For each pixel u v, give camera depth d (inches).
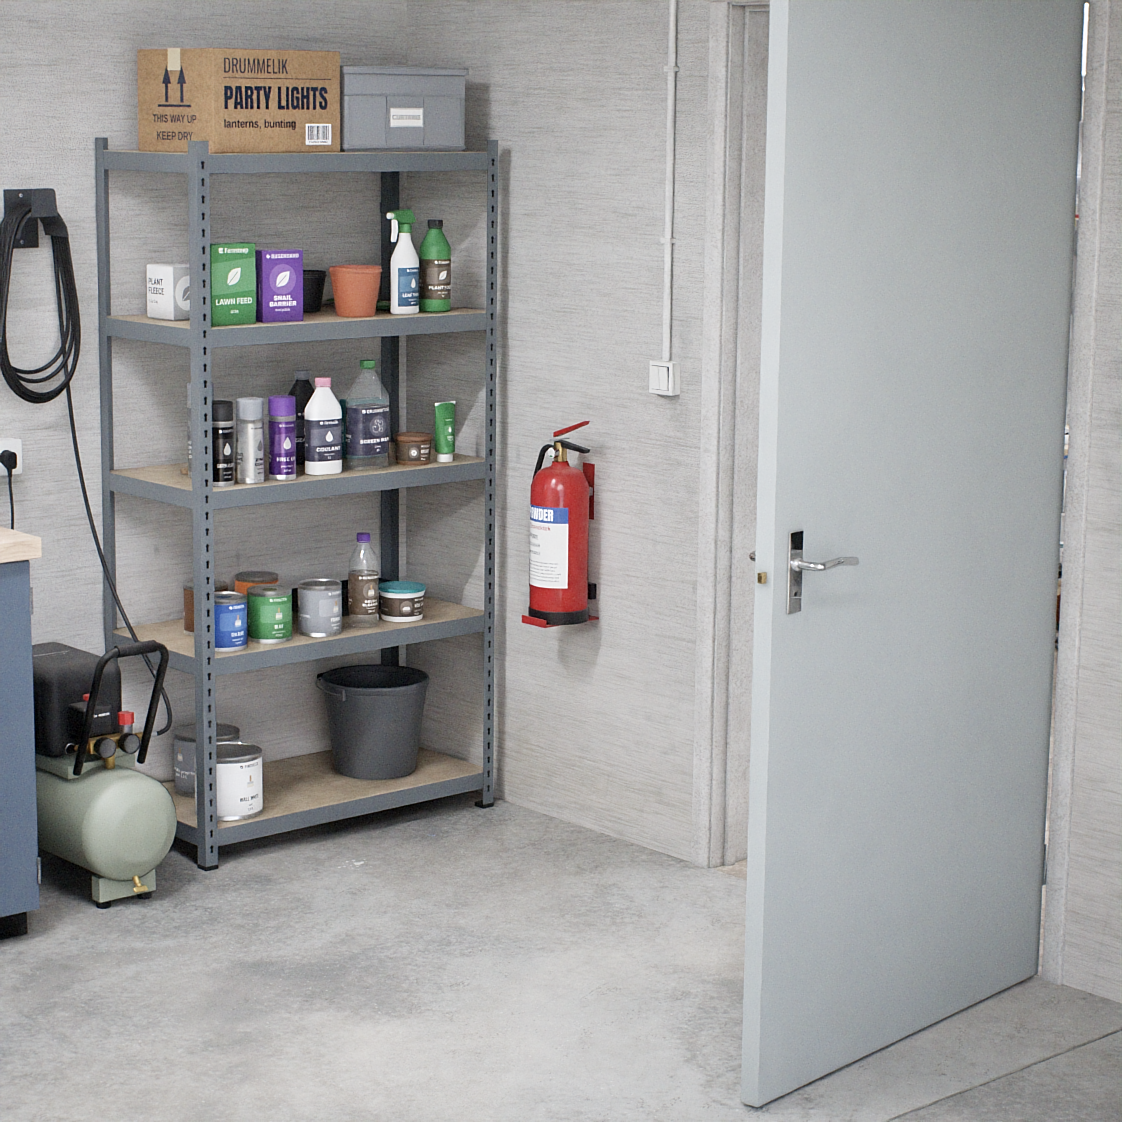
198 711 233.79
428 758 262.50
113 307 240.87
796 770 179.23
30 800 213.21
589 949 215.68
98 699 228.16
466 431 259.33
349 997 203.35
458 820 253.93
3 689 209.91
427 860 240.41
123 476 239.30
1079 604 202.23
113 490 240.96
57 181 234.84
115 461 243.52
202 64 226.81
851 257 176.15
